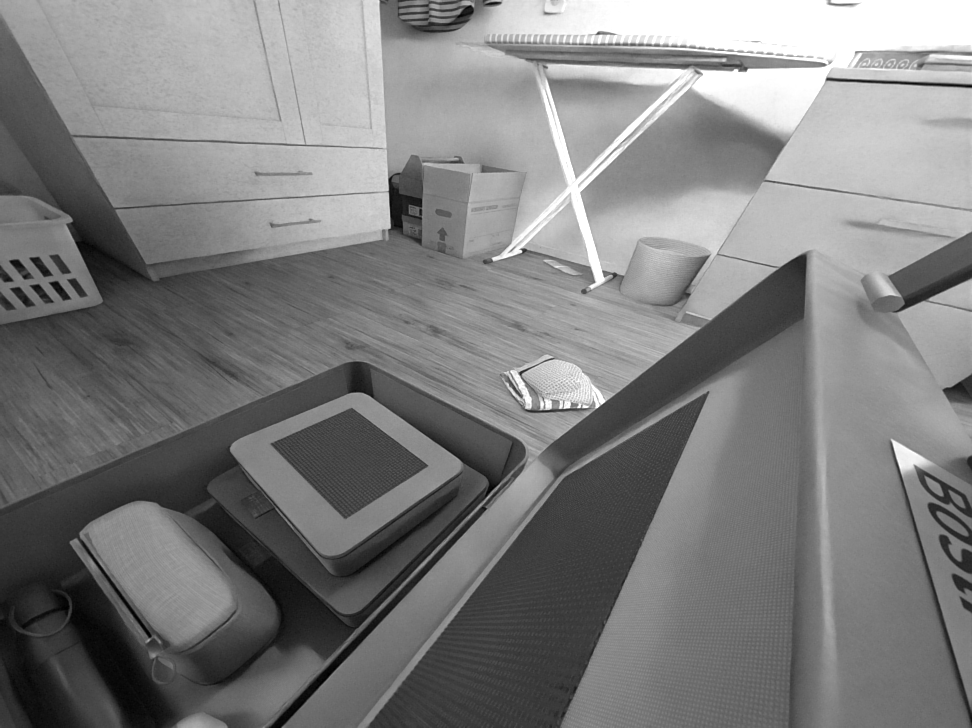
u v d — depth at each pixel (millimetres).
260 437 482
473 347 1044
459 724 149
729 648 86
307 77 1185
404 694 228
